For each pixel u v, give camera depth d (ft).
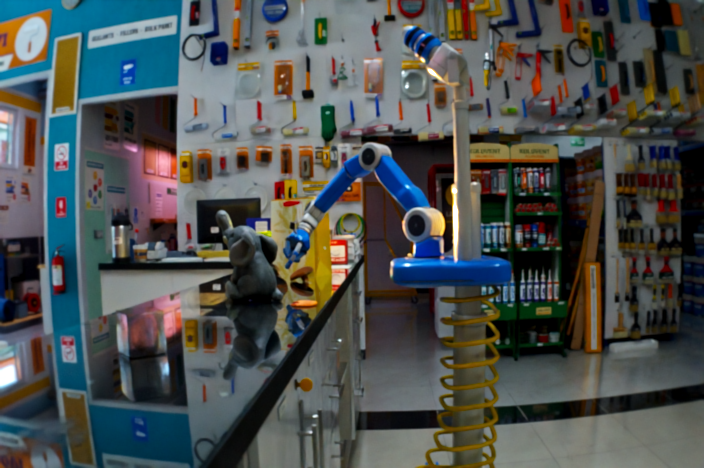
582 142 30.946
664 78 16.480
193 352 3.359
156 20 17.489
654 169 16.933
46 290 18.700
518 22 16.732
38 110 32.014
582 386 13.309
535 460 9.197
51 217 17.892
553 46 16.966
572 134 16.867
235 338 3.818
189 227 17.556
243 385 2.655
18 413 1.984
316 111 17.370
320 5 17.257
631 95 16.891
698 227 22.212
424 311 26.940
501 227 16.737
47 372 2.683
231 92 17.468
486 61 16.600
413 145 31.405
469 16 17.061
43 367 2.780
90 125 18.512
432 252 6.103
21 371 2.648
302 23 17.301
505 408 12.208
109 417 2.078
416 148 31.403
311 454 4.424
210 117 17.522
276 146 17.457
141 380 2.671
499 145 16.981
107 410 2.163
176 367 2.971
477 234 6.094
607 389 12.818
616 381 13.390
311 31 17.297
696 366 13.711
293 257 6.756
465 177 5.711
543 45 16.981
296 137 17.422
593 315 16.763
